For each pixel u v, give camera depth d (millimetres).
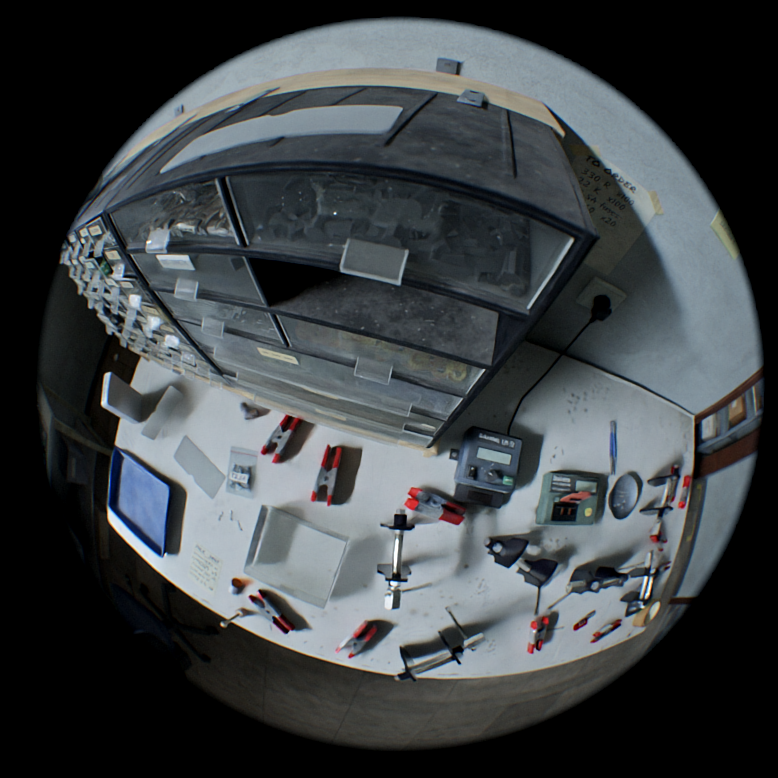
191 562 446
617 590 465
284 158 92
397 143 98
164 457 516
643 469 577
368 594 472
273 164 94
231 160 95
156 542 441
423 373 267
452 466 563
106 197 107
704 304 326
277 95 145
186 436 539
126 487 470
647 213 269
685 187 163
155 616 550
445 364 258
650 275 372
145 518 455
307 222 140
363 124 102
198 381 580
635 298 439
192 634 839
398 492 542
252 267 168
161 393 562
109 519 424
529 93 191
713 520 934
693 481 1309
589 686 723
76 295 814
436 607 469
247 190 127
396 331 209
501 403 610
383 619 455
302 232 146
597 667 818
